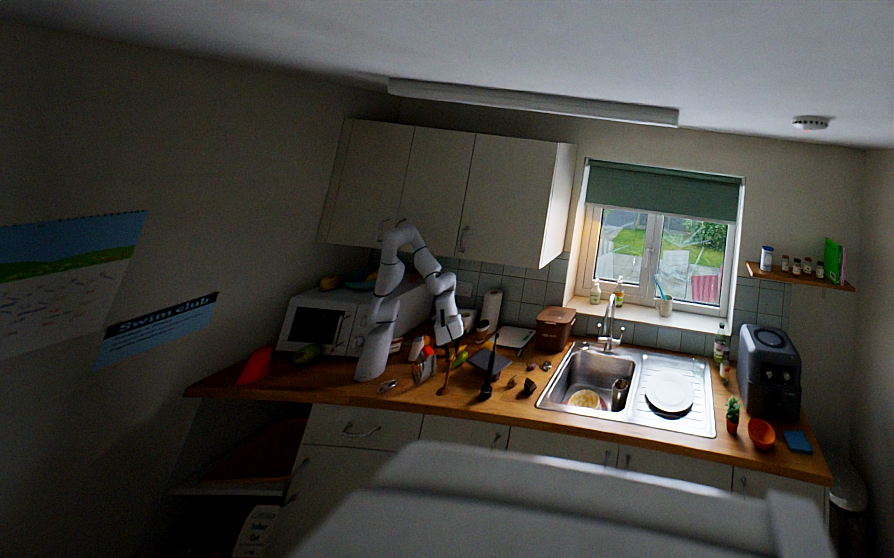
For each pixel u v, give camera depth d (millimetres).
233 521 1636
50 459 1243
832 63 469
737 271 1942
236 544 1475
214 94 1376
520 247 1704
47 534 1283
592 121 2066
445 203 1746
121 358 1300
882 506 1562
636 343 1931
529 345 1820
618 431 1351
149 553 1479
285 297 1688
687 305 2114
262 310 1615
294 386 1453
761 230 1954
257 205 1535
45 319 1167
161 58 1261
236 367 1548
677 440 1343
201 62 1339
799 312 1904
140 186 1259
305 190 1694
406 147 1784
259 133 1507
